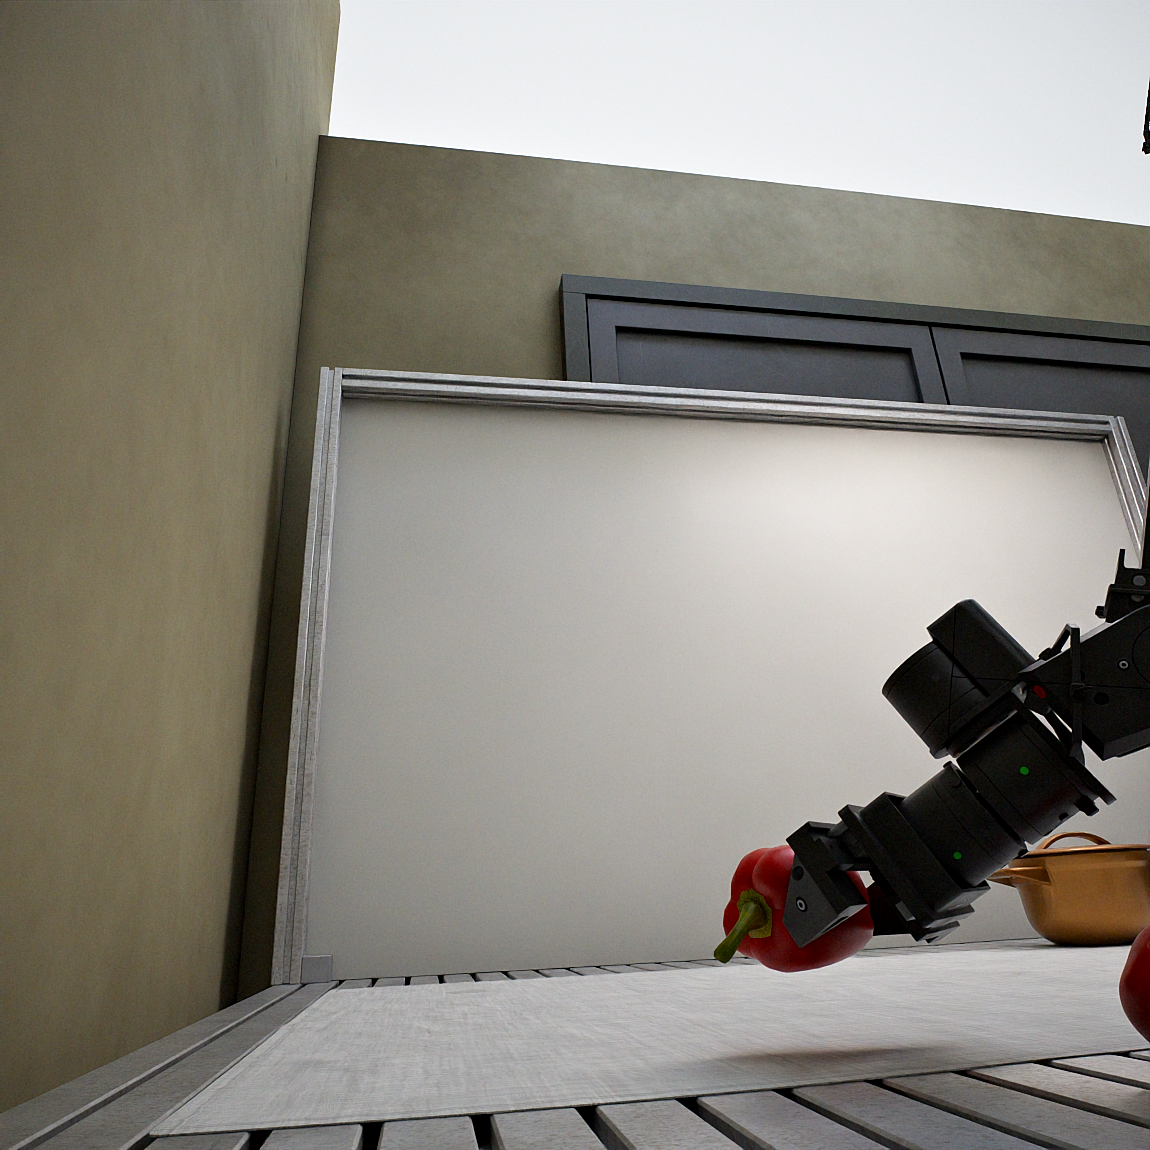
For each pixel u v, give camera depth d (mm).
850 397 1885
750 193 2114
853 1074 414
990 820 438
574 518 1564
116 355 744
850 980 872
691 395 1666
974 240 2187
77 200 652
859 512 1673
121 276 750
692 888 1349
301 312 1764
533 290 1885
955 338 1986
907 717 486
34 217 582
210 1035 671
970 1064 421
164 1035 922
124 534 775
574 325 1805
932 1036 509
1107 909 1122
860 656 1554
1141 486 1769
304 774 1280
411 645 1423
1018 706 449
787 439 1711
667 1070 448
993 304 2110
